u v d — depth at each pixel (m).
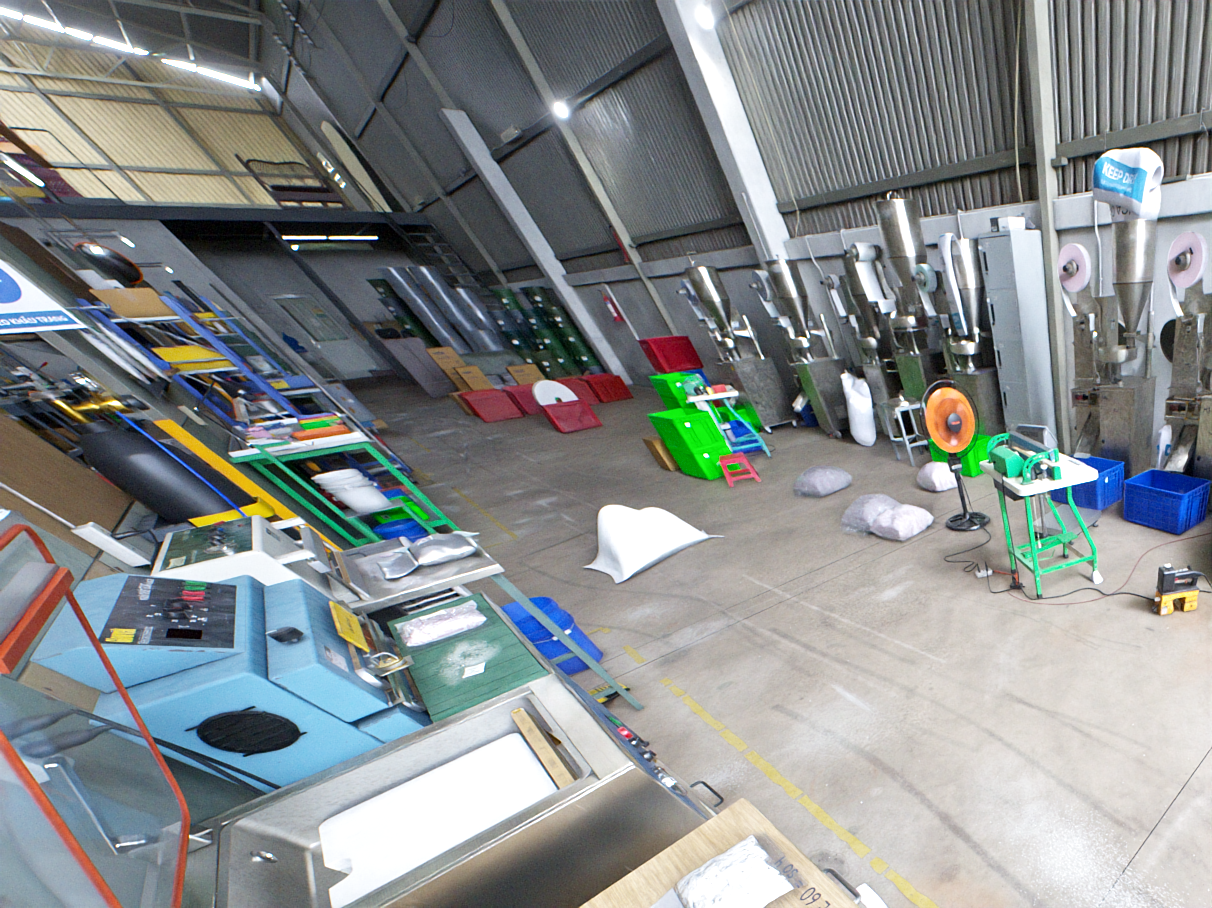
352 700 1.026
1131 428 3.892
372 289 15.324
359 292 15.176
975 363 4.921
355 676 1.059
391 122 10.145
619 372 11.122
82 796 0.664
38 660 0.818
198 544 1.470
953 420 3.281
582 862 0.838
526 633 2.401
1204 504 3.659
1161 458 3.775
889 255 4.388
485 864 0.733
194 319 4.011
